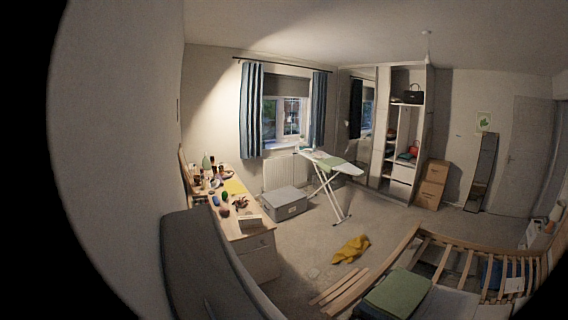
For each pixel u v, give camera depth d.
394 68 3.109
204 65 1.898
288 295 0.914
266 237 1.058
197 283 0.162
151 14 0.293
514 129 1.539
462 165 2.292
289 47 2.228
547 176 0.891
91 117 0.077
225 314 0.112
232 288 0.185
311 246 1.655
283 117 3.062
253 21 1.333
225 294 0.163
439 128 2.662
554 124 0.885
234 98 2.244
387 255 1.454
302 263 1.368
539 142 1.128
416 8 0.945
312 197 2.829
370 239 1.774
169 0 0.446
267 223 1.142
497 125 1.849
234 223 1.054
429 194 2.303
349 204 2.641
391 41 1.710
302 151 2.754
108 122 0.133
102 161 0.095
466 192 2.160
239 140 2.249
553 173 0.781
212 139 2.056
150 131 0.429
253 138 2.389
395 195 2.692
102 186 0.077
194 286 0.150
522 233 0.791
